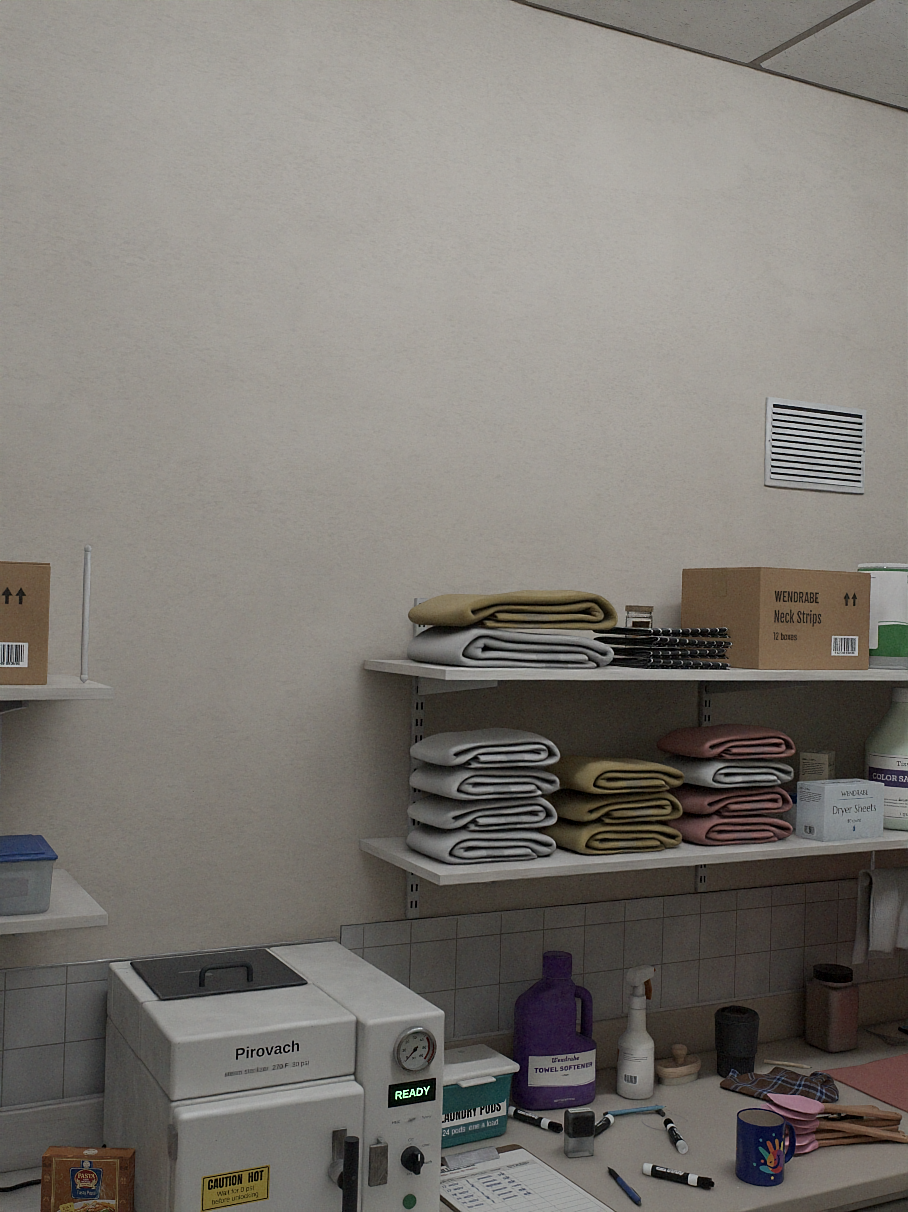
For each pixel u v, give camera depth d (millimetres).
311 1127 1855
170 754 2272
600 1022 2668
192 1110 1788
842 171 2982
